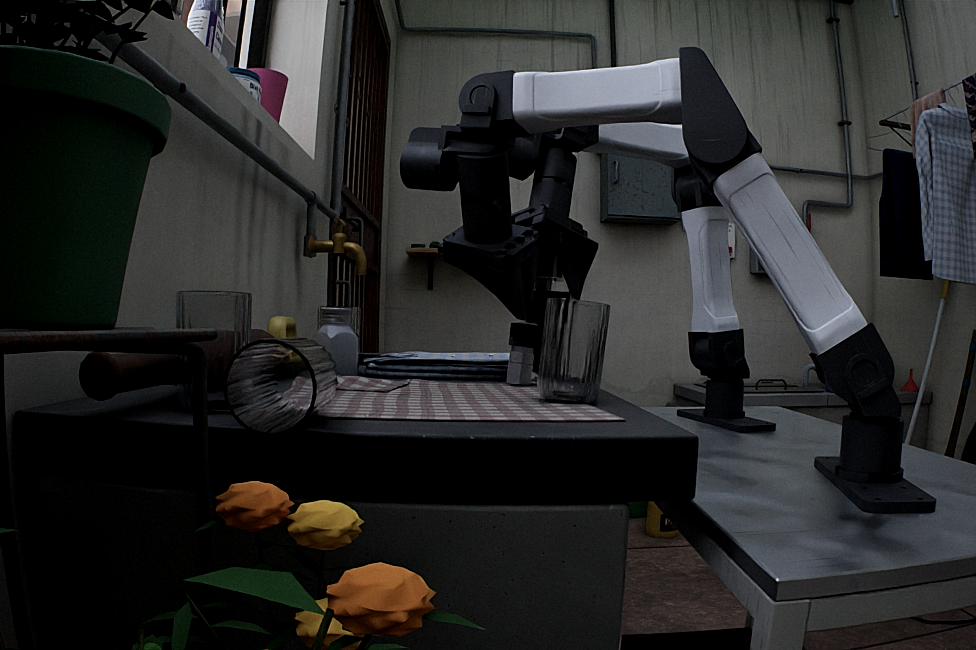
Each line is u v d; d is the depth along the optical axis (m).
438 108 2.846
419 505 0.442
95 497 0.433
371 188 2.603
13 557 0.368
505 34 2.851
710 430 0.904
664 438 0.446
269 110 1.174
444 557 0.442
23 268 0.248
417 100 2.843
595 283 2.874
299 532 0.323
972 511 0.432
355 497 0.440
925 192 1.852
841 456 0.552
